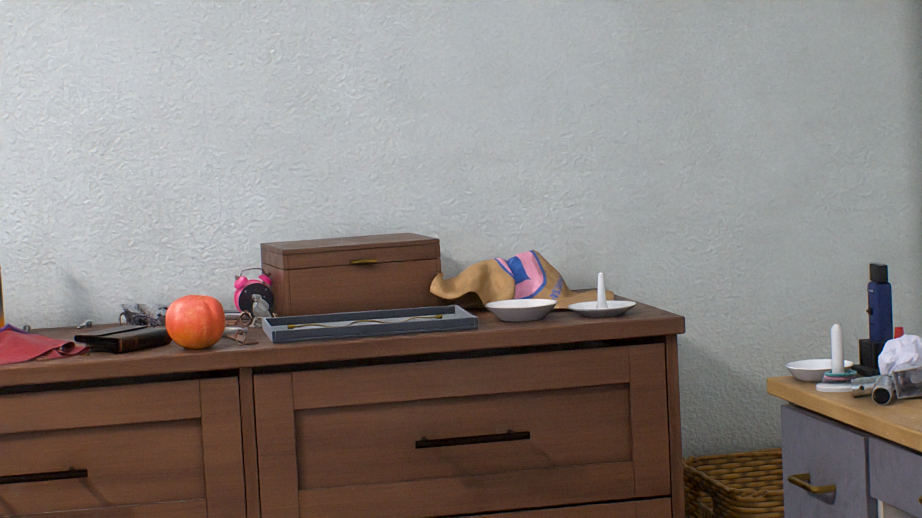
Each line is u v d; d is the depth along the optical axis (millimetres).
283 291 3555
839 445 3206
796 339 3970
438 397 3356
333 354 3305
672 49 3884
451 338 3341
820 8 3935
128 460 3273
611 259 3888
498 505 3387
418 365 3346
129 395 3259
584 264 3879
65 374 3225
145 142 3706
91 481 3264
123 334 3334
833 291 3978
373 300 3588
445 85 3804
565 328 3377
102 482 3268
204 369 3267
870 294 3411
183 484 3293
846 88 3956
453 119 3812
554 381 3392
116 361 3239
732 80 3911
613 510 3426
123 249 3711
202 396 3281
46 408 3235
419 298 3609
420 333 3366
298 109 3755
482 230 3836
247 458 3302
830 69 3947
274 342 3334
